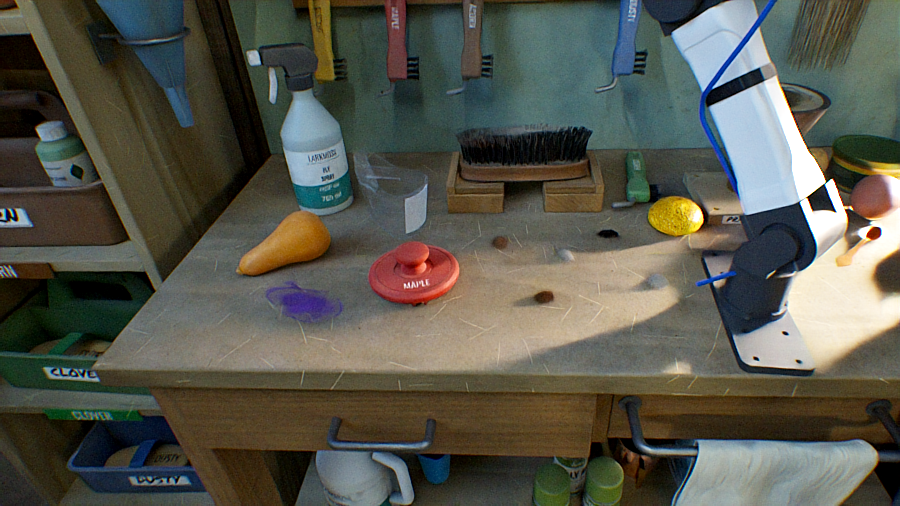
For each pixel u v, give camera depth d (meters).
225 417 0.631
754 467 0.550
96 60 0.664
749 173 0.523
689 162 0.920
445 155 0.980
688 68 0.883
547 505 0.898
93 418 0.985
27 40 0.917
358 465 0.910
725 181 0.822
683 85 0.899
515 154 0.791
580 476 1.020
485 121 0.953
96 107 0.664
